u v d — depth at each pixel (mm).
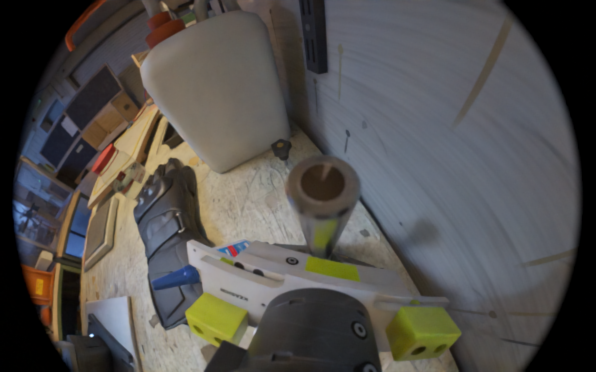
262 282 70
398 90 82
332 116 183
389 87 87
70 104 693
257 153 246
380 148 133
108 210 235
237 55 120
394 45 62
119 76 1397
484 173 52
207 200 229
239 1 195
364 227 178
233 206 217
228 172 249
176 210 181
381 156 137
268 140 235
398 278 87
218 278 73
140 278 177
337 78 132
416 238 133
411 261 153
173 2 343
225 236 196
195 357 121
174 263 135
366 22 65
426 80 60
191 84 121
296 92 241
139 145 315
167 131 333
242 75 141
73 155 1082
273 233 190
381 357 106
